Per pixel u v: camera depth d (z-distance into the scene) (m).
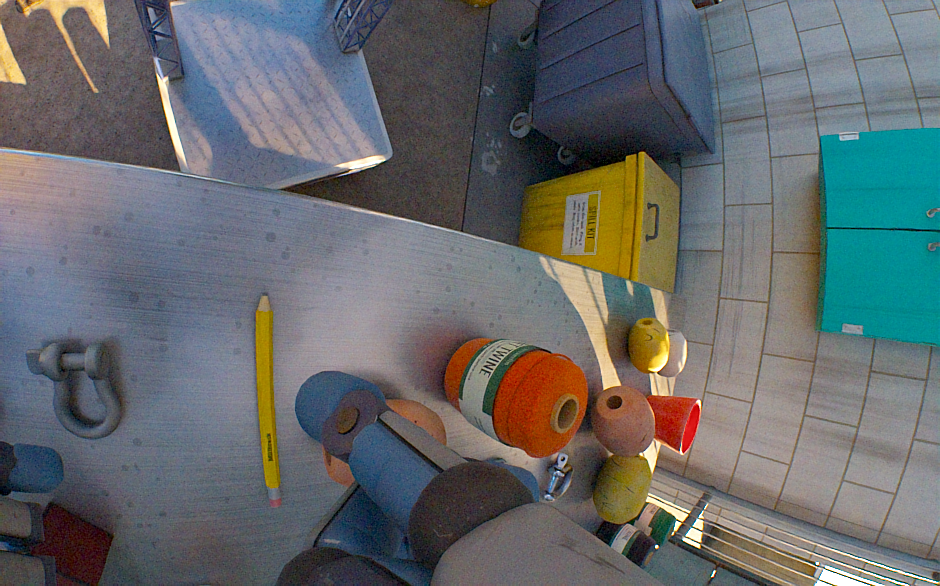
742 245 1.089
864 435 0.638
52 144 0.532
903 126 0.544
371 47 1.056
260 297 0.197
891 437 0.559
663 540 0.513
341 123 0.864
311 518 0.223
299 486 0.218
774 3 0.859
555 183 1.386
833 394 0.755
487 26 1.360
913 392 0.525
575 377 0.222
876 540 0.501
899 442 0.533
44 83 0.478
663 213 1.143
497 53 1.402
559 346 0.382
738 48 1.040
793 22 0.813
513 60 1.465
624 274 1.074
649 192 1.055
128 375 0.150
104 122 0.614
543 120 1.230
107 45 0.567
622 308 0.470
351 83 0.864
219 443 0.184
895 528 0.461
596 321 0.427
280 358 0.207
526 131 1.402
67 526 0.110
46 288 0.118
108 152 0.637
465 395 0.245
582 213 1.253
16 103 0.436
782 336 0.937
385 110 1.121
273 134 0.762
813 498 0.730
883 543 0.477
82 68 0.539
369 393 0.060
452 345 0.290
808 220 0.873
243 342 0.193
